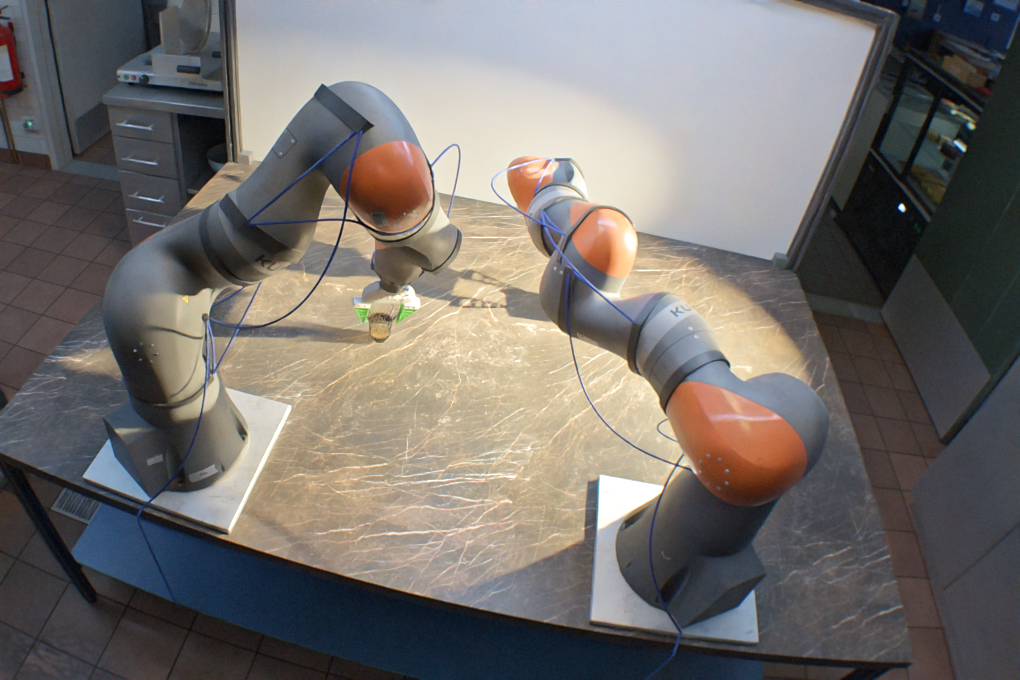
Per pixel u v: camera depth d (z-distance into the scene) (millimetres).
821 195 1650
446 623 1482
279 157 874
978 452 1580
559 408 1353
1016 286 1875
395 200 821
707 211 1833
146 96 2387
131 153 2550
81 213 3293
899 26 6126
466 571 1040
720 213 1824
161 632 1609
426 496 1165
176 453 1093
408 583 1019
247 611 1481
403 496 1163
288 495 1152
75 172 3646
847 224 3519
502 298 1647
